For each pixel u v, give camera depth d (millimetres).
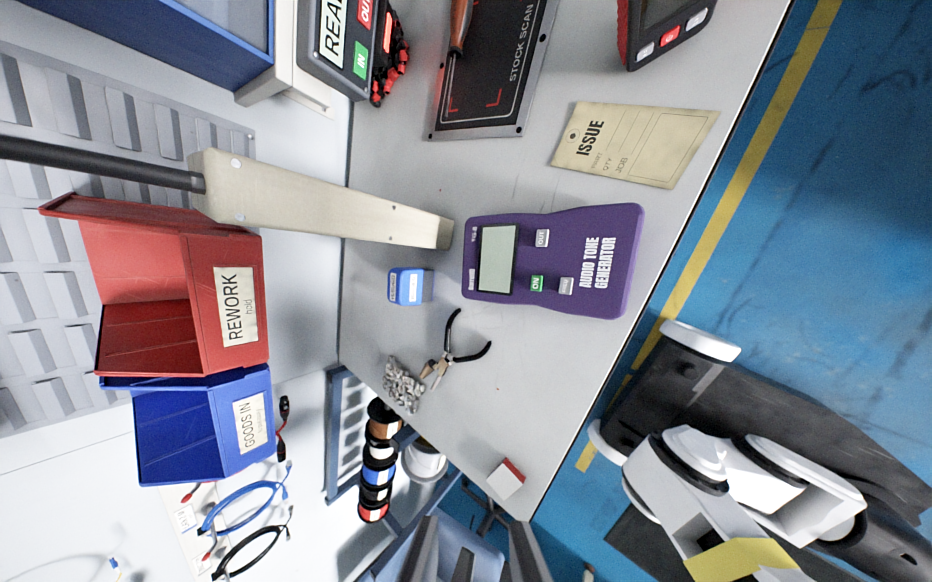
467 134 293
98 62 233
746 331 744
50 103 219
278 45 223
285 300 482
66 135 233
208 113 308
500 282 248
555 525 1268
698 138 177
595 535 1142
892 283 567
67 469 318
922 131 506
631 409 817
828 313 639
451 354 369
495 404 332
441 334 376
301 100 380
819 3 561
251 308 235
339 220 200
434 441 426
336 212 196
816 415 580
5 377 253
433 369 378
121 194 277
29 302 250
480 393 346
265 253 424
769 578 301
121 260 289
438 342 382
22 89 205
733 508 406
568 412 272
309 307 528
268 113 358
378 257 445
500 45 252
